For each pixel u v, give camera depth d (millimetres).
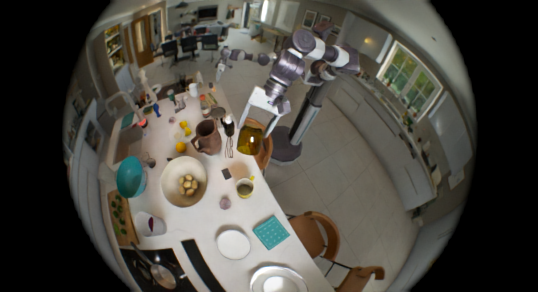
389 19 926
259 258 411
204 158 655
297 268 391
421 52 822
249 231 487
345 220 1362
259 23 4999
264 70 3238
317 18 2690
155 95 946
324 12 2386
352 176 1808
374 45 1601
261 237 462
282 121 2217
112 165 411
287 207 1409
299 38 266
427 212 989
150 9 1407
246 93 2501
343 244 1142
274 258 419
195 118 799
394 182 1804
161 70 2690
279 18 3963
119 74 1269
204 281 267
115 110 1494
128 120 638
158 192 473
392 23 984
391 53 1600
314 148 2004
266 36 5179
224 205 482
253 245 448
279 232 488
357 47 1964
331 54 329
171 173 517
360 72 2191
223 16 5989
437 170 886
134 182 427
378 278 299
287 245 467
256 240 465
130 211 333
